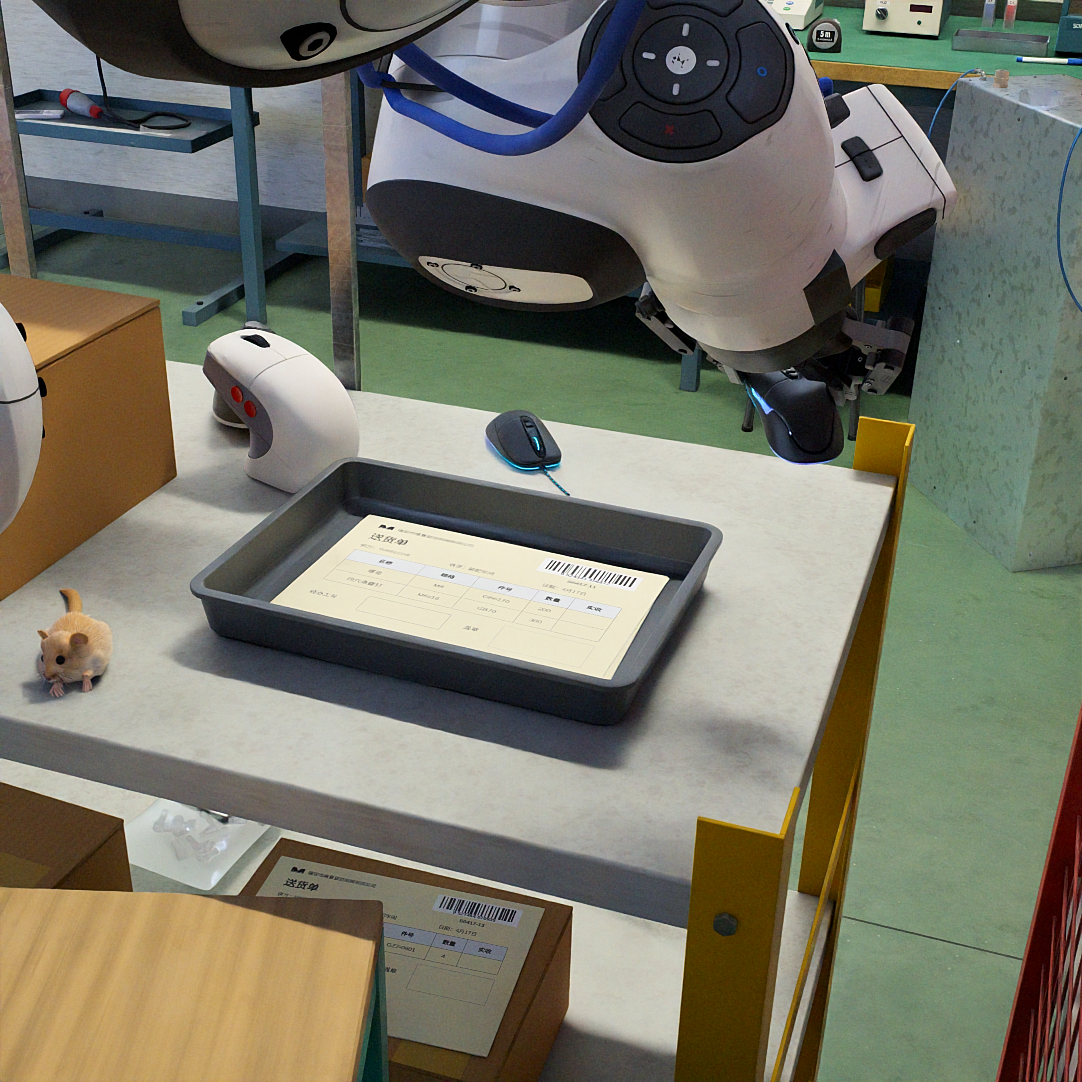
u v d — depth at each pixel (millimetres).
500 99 490
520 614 900
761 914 692
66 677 828
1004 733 2410
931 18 3385
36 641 872
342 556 958
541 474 1085
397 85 554
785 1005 1177
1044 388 2708
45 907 751
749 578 958
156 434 1033
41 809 1224
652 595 924
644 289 759
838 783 1233
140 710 814
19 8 4590
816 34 3216
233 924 744
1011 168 2731
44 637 838
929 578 2851
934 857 2137
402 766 775
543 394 3601
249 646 873
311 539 978
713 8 502
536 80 525
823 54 3219
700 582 926
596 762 782
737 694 841
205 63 206
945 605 2763
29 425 457
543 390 3623
